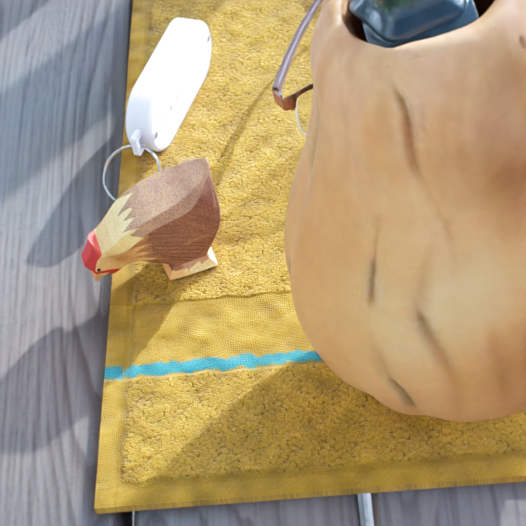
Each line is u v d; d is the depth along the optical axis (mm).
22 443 529
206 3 680
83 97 653
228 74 644
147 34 670
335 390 522
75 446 526
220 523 496
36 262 589
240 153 610
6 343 562
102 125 639
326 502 496
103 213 603
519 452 495
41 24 692
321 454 505
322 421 514
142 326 554
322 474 499
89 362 551
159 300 561
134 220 540
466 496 491
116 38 678
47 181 620
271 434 513
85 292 575
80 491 512
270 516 496
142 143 602
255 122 621
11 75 670
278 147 609
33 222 604
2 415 539
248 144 613
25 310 572
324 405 518
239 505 500
